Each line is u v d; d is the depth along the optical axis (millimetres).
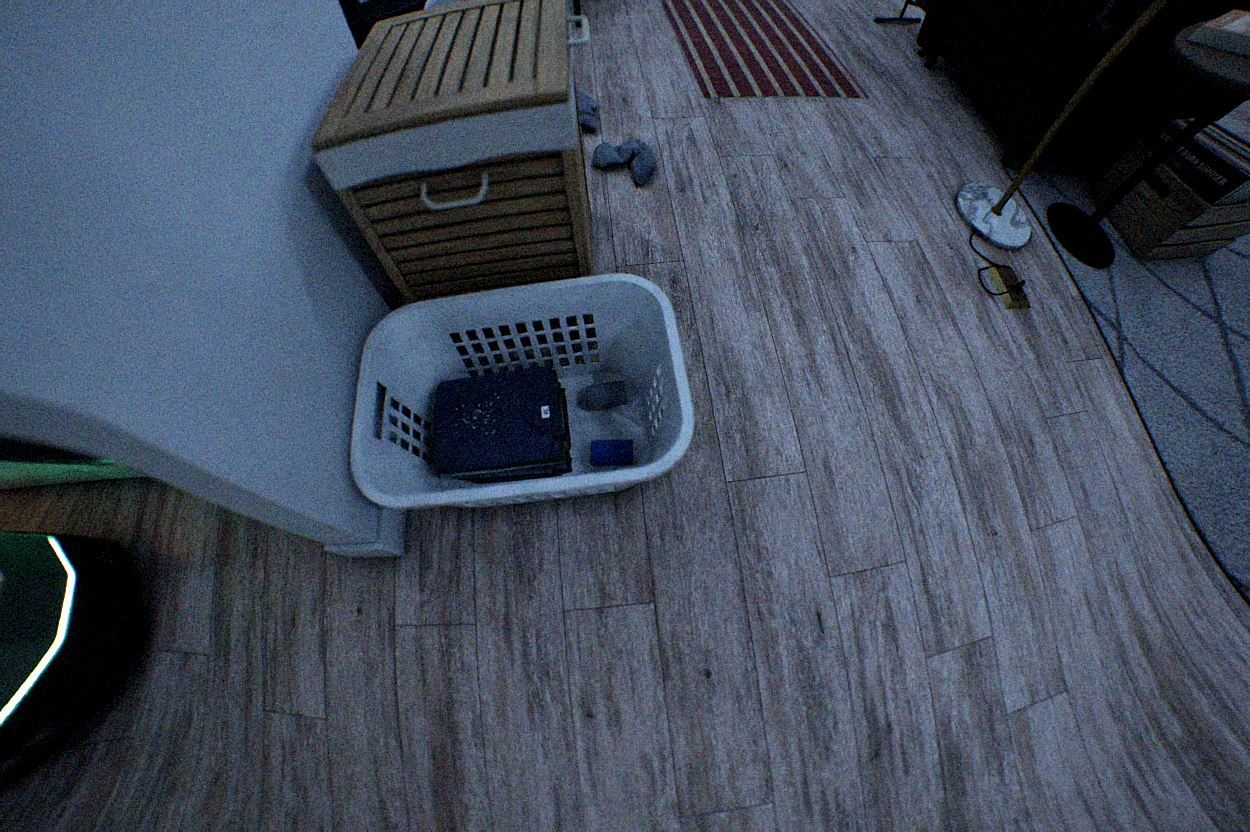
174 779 712
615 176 1383
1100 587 852
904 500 969
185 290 429
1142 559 870
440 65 645
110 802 699
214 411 474
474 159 662
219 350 490
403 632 872
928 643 842
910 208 1332
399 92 617
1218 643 786
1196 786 688
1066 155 1303
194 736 746
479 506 947
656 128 1483
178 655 815
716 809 732
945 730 763
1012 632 834
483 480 986
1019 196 1384
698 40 1746
